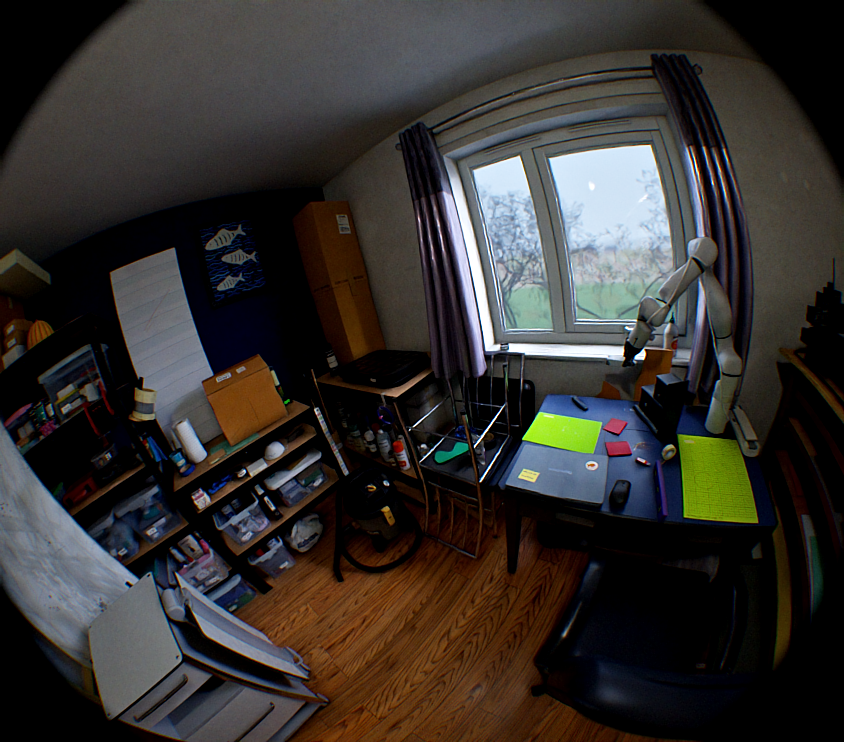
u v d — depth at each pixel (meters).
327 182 1.737
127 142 0.321
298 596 1.083
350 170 1.563
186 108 0.392
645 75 0.331
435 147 1.098
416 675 0.630
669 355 0.845
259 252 1.503
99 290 0.716
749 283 0.405
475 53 0.553
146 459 0.715
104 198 0.465
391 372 1.374
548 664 0.303
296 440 1.412
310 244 1.620
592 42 0.332
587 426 0.934
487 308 1.552
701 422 0.656
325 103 0.770
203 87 0.347
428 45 0.500
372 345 1.963
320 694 0.520
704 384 0.693
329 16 0.272
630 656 0.247
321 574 1.237
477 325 1.392
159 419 1.020
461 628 0.830
